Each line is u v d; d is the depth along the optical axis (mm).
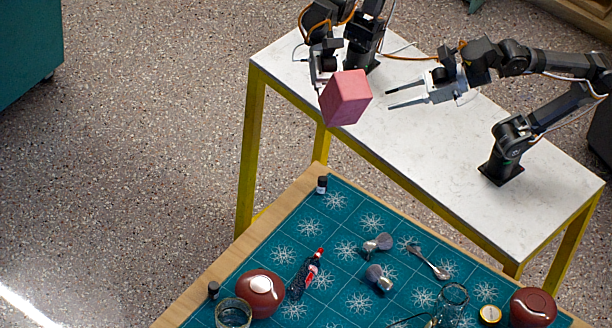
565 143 4382
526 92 4541
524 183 3020
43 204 3964
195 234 3944
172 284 3803
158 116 4277
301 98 3151
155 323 2684
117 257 3851
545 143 3120
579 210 3011
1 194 3975
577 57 2782
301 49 3267
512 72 2696
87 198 3999
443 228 4060
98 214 3959
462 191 2983
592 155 4355
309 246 2869
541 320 2684
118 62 4438
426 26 4734
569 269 3993
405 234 2921
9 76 4036
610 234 4112
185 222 3973
